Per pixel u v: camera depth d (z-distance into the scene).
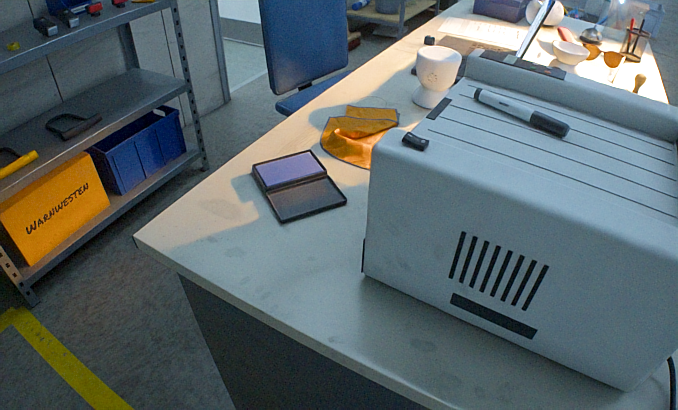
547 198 0.344
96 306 1.359
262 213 0.621
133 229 1.661
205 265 0.540
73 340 1.249
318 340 0.461
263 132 2.257
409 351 0.452
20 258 1.353
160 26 1.895
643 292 0.323
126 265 1.511
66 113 1.459
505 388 0.417
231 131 2.263
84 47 1.585
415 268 0.465
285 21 1.425
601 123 0.529
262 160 0.726
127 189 1.649
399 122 0.838
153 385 1.157
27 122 1.444
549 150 0.466
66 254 1.411
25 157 1.207
